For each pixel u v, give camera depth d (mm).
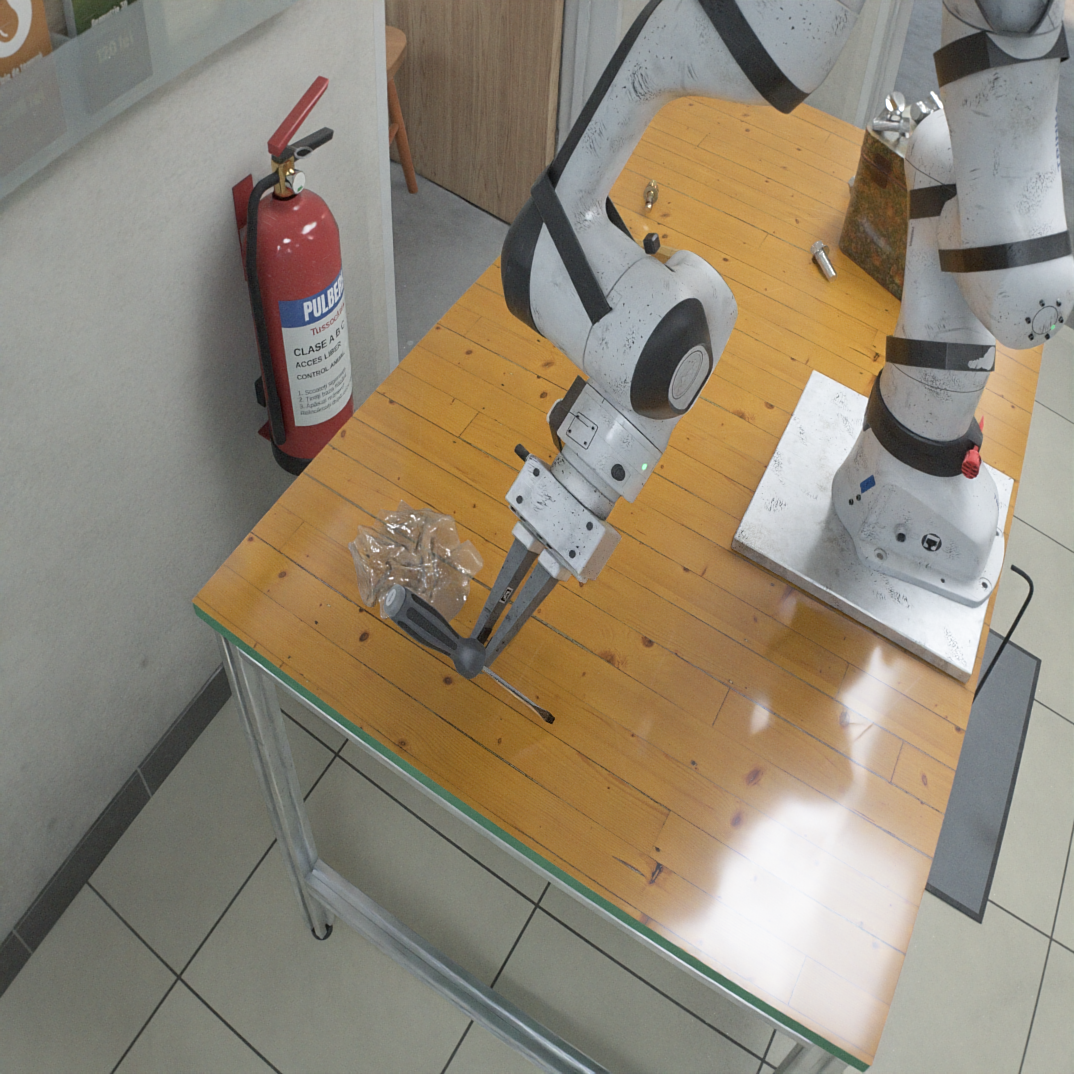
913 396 926
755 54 590
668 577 1022
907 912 819
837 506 1070
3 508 1108
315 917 1439
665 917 807
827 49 592
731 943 797
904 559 1026
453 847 1633
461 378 1177
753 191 1490
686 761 897
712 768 894
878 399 975
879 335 1300
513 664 945
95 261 1109
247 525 1632
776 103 617
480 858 1626
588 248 713
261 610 958
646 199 1421
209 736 1713
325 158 1450
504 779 873
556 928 1564
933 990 1528
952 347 879
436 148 2720
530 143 2492
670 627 985
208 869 1566
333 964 1496
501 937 1548
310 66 1330
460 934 1545
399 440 1109
